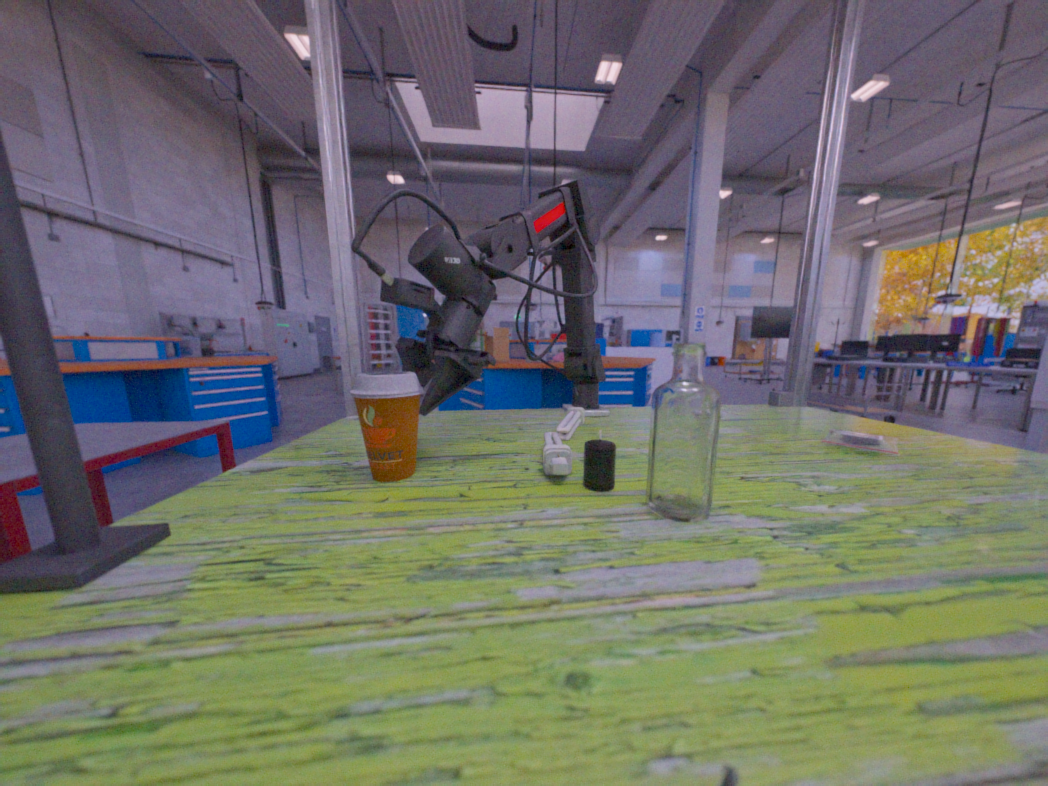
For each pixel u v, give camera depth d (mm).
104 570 223
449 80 5881
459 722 136
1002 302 29043
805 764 123
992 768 123
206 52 6408
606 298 16115
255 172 9062
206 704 143
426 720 137
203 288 7477
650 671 158
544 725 135
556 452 382
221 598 203
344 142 651
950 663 163
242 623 184
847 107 735
